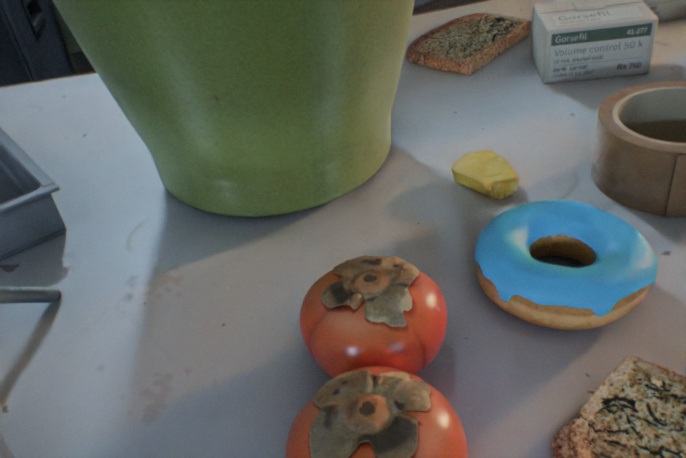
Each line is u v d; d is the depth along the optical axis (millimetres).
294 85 430
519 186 517
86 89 742
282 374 392
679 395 340
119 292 466
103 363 415
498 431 348
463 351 392
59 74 1905
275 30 401
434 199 515
